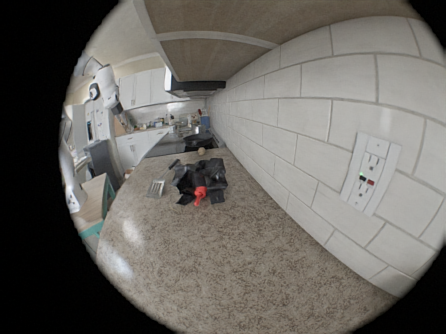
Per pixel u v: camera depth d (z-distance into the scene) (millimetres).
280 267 174
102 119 875
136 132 1523
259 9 119
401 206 84
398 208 88
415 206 62
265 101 356
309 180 246
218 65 416
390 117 101
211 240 226
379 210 116
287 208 324
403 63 60
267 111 354
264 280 145
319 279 133
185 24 124
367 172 134
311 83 207
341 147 178
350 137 161
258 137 423
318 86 195
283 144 310
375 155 124
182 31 144
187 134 1211
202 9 97
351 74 136
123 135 1355
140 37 783
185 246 190
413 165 75
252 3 102
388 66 82
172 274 110
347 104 156
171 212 277
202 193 359
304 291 113
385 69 88
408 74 60
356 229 147
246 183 472
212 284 121
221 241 228
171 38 154
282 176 330
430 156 50
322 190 217
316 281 130
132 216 198
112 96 203
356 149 149
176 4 62
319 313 54
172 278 101
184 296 72
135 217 202
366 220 133
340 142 177
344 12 83
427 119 51
